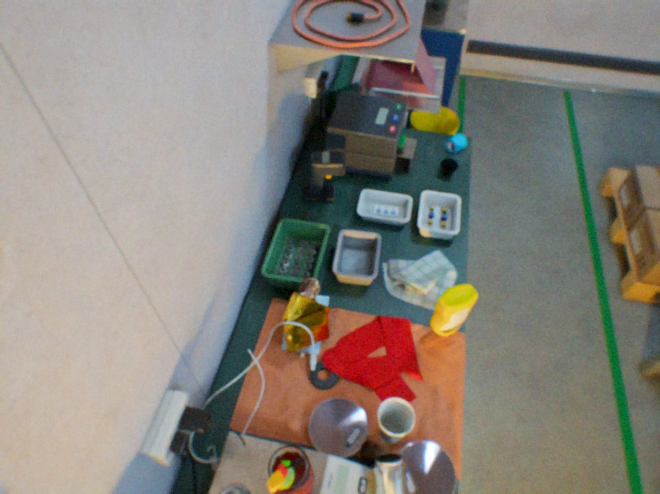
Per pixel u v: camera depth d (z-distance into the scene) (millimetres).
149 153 688
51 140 493
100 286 623
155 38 652
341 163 1387
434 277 1315
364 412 1094
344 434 1042
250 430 1065
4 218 450
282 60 1230
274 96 1255
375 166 1540
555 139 2974
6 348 479
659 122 3102
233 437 960
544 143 2948
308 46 1120
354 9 1240
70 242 550
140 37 617
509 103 3208
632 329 2135
